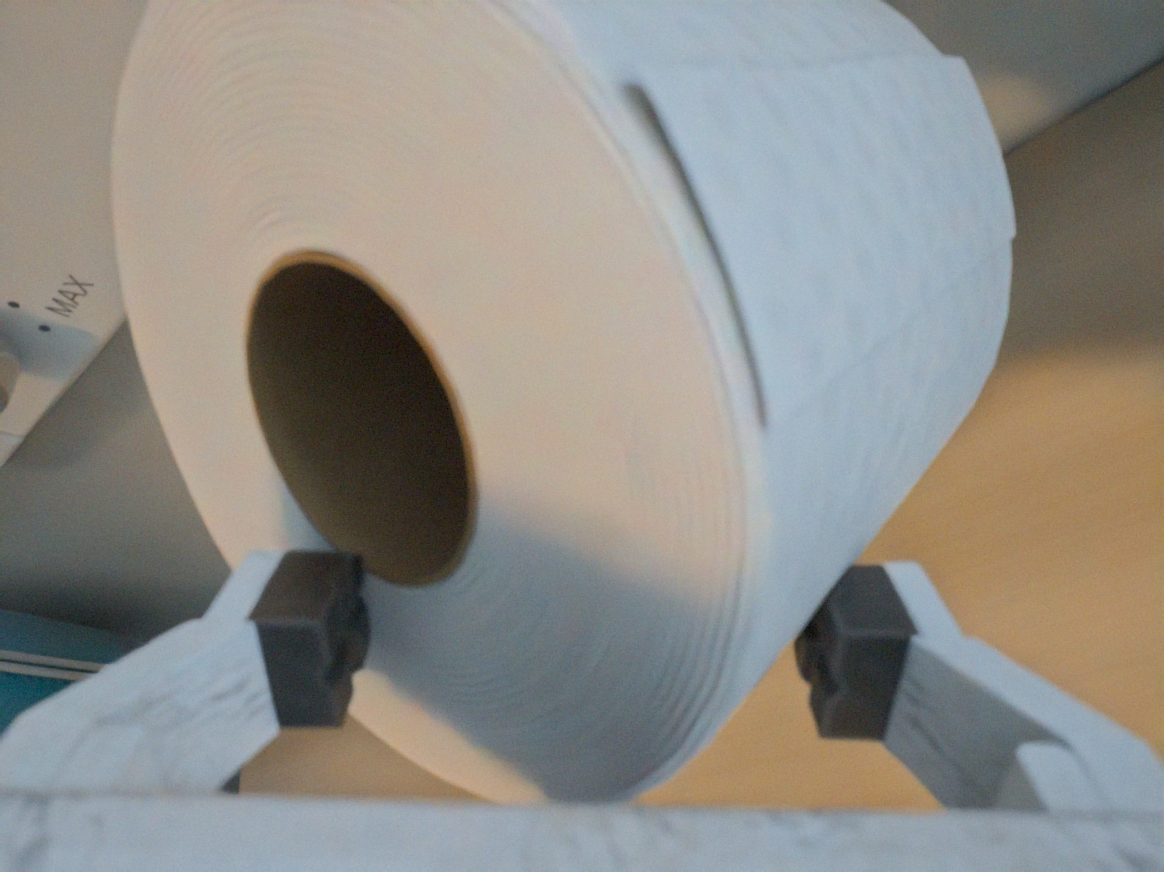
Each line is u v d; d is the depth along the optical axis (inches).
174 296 4.54
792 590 3.10
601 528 3.09
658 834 2.39
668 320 2.56
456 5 2.62
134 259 4.68
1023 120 10.25
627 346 2.70
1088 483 8.60
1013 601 8.74
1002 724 3.34
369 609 4.49
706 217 2.48
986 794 3.50
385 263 3.34
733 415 2.56
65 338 9.48
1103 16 9.08
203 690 3.54
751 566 2.75
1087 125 9.82
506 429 3.25
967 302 4.47
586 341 2.80
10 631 16.98
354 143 3.17
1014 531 8.95
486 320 3.08
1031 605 8.61
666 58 2.73
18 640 16.90
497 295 2.99
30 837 2.32
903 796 8.86
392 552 4.47
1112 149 9.52
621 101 2.45
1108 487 8.46
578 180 2.58
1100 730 3.14
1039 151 10.13
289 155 3.46
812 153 3.08
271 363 4.45
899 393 3.68
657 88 2.42
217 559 18.41
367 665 4.72
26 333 9.32
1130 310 8.85
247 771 18.17
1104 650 8.03
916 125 3.99
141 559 17.94
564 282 2.77
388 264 3.33
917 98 4.09
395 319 5.07
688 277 2.47
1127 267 9.01
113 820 2.39
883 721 3.97
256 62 3.35
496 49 2.59
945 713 3.61
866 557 10.01
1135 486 8.30
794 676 10.16
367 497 4.77
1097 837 2.40
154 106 3.96
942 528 9.49
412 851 2.31
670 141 2.49
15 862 2.24
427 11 2.71
